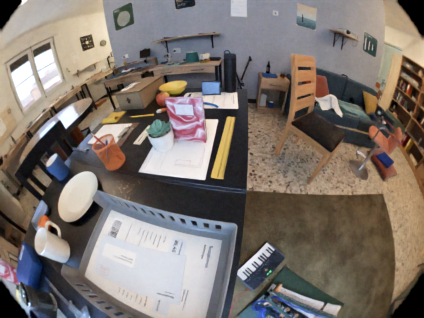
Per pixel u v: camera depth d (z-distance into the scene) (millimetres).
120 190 375
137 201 350
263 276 677
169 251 258
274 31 1411
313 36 1266
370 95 1237
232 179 384
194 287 203
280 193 1139
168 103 413
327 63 1471
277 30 1388
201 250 259
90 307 126
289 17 1186
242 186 367
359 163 1238
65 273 143
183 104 404
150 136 460
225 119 589
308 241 815
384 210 735
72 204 326
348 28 894
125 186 385
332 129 976
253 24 1412
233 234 249
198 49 1834
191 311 165
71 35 1639
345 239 729
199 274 223
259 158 1450
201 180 389
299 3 965
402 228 465
